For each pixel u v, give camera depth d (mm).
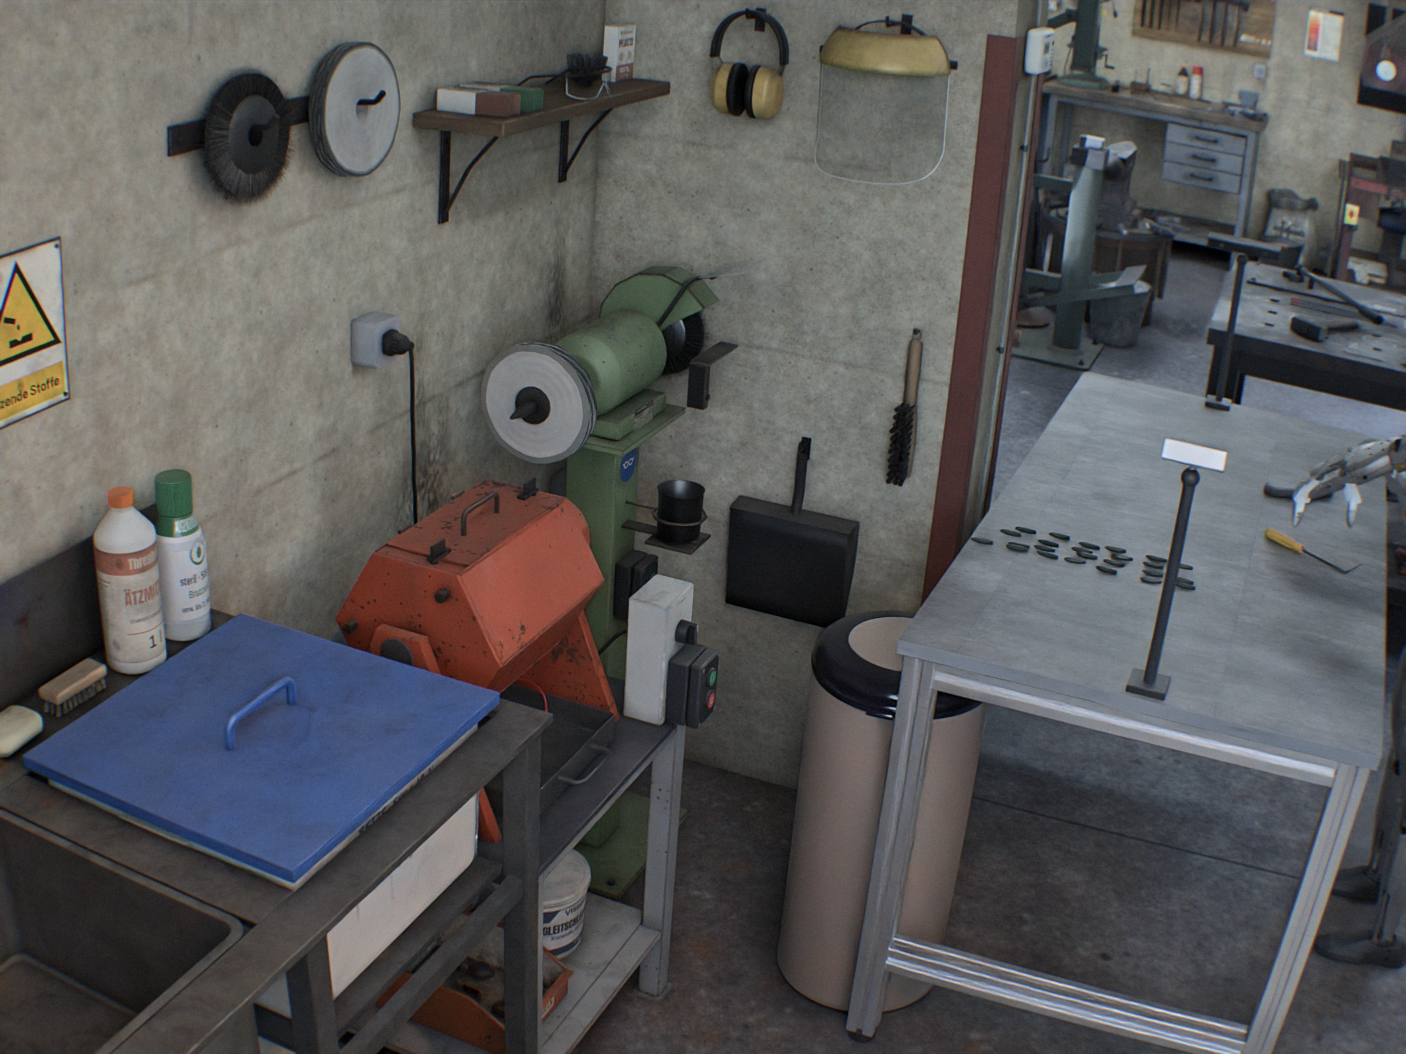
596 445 2657
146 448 1978
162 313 1946
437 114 2367
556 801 2198
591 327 2677
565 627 2298
